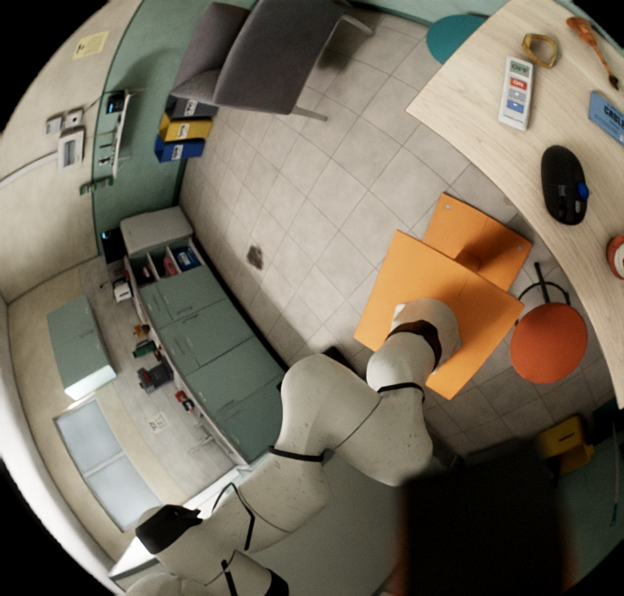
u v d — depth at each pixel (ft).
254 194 5.726
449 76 0.983
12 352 2.117
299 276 5.778
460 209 3.357
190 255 7.702
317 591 1.736
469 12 1.072
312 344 6.357
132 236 6.296
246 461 4.822
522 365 2.203
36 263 3.586
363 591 1.910
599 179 0.702
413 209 3.822
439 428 4.998
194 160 6.908
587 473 1.986
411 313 1.798
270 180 5.283
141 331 5.584
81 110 2.148
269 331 7.286
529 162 0.964
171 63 3.428
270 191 5.396
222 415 5.296
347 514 3.062
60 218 3.911
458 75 0.949
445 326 1.703
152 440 4.851
